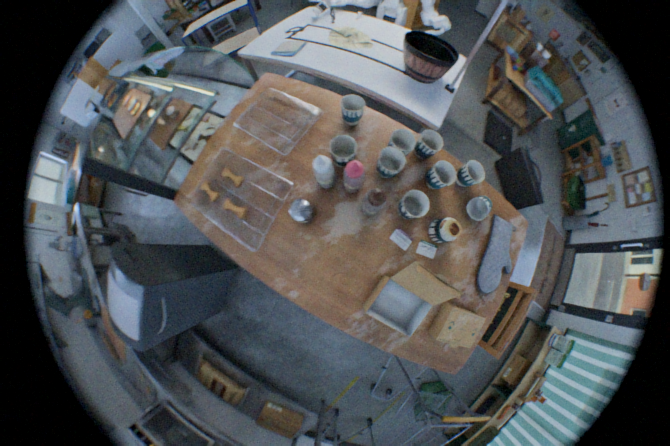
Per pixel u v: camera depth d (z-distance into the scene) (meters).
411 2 1.277
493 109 1.640
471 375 1.296
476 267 0.560
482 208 0.567
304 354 1.359
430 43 0.651
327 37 0.832
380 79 0.781
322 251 0.569
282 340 1.373
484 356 1.321
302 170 0.598
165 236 1.471
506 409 0.764
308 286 0.557
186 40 1.984
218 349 1.345
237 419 0.954
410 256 0.567
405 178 0.594
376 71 0.788
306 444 1.008
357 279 0.559
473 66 1.738
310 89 0.638
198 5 1.520
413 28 1.783
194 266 0.976
